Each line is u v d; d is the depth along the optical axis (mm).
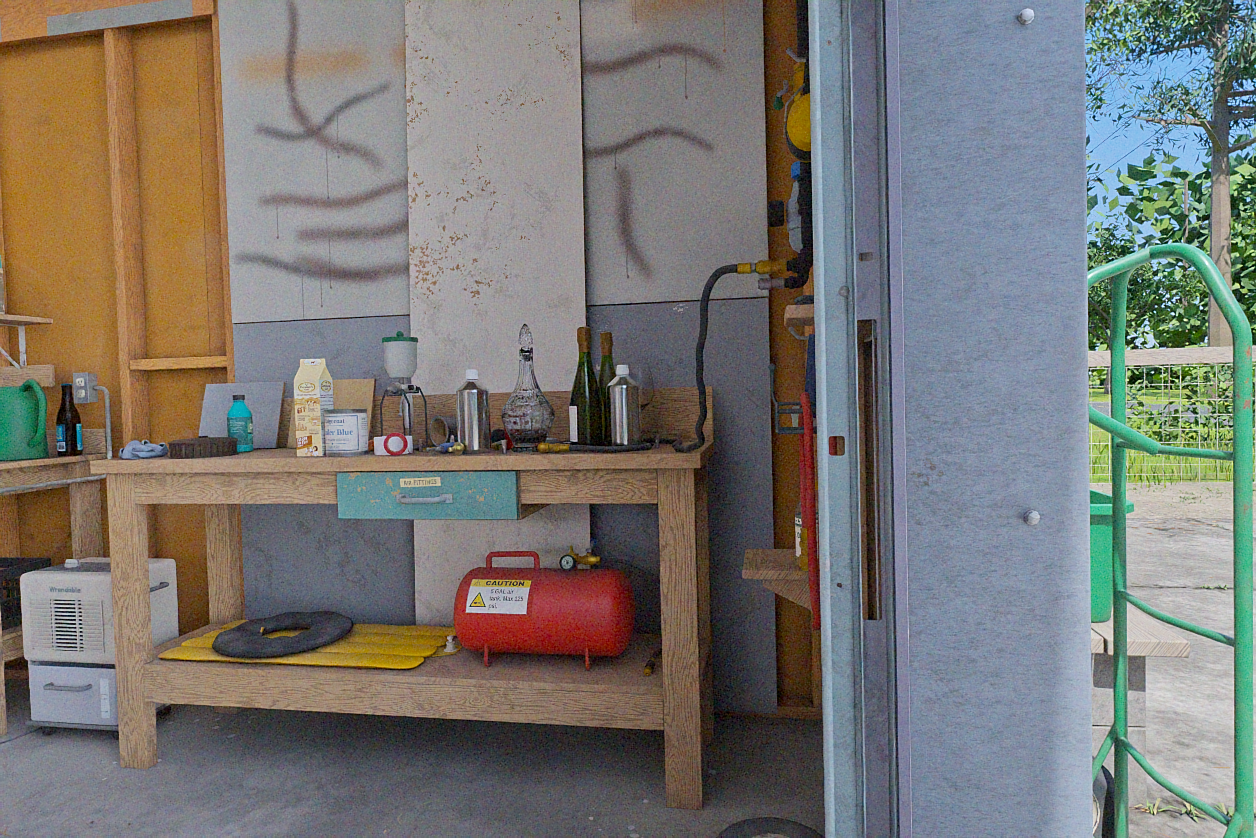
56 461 2510
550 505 2339
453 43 2406
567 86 2336
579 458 1815
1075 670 916
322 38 2501
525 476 1873
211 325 2729
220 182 2604
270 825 1808
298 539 2582
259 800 1923
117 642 2105
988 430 924
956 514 934
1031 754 928
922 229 930
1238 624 1172
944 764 947
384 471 1932
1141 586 3679
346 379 2529
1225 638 1201
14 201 2864
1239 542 1167
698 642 1810
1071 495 910
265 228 2563
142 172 2759
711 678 2171
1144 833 1680
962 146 918
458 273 2398
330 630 2186
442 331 2407
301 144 2528
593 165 2350
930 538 941
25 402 2476
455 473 1885
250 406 2419
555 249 2340
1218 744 2077
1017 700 929
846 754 1048
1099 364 6990
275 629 2277
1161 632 1753
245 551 2621
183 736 2307
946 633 941
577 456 1816
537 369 2349
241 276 2586
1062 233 902
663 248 2319
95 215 2801
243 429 2247
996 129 911
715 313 2298
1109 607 1834
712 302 2299
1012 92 906
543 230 2348
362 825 1797
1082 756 918
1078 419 905
